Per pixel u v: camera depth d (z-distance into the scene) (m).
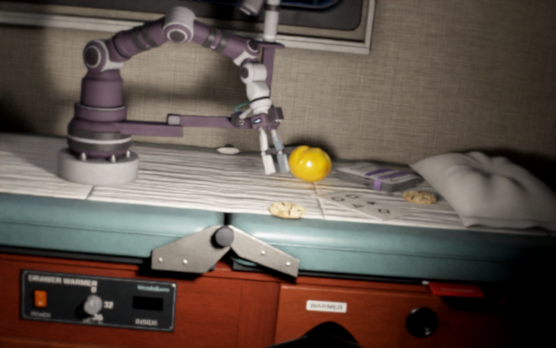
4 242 1.530
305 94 2.192
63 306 1.603
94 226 1.529
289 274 1.603
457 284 1.594
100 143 1.683
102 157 1.701
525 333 1.637
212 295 1.614
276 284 1.613
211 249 1.541
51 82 2.159
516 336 1.638
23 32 2.124
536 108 2.223
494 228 1.655
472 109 2.218
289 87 2.185
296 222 1.590
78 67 2.152
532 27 2.170
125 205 1.587
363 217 1.653
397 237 1.571
